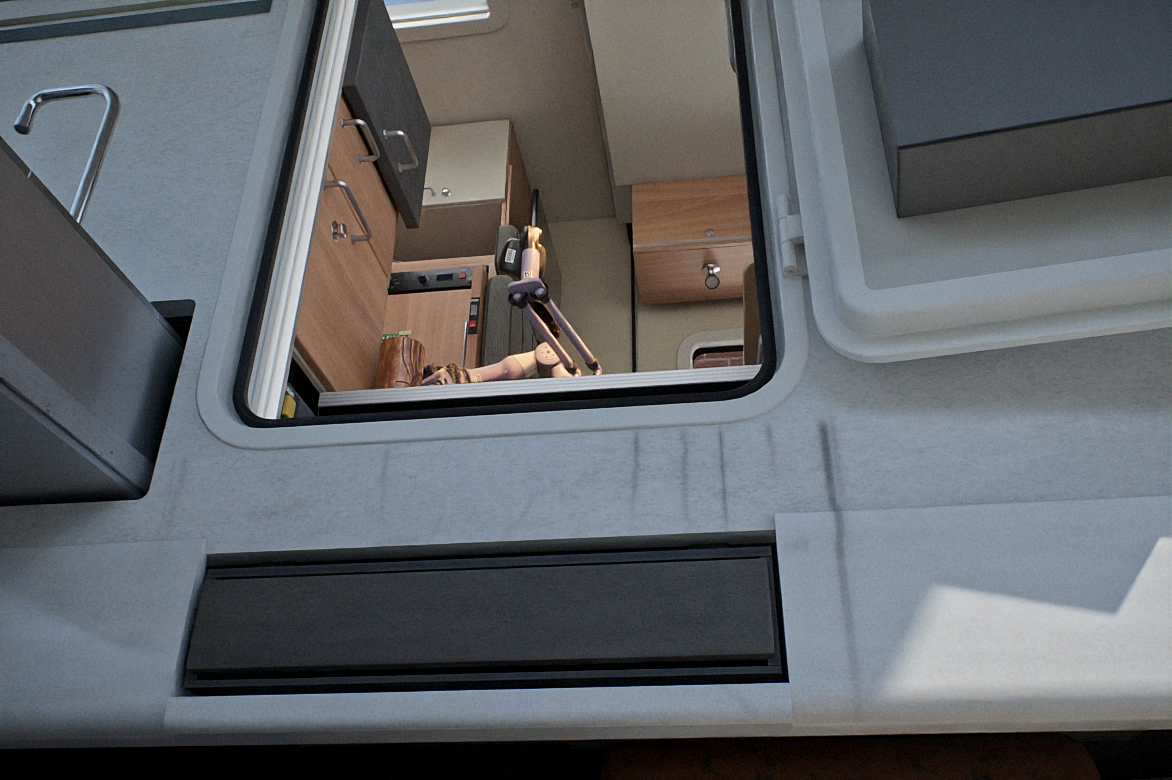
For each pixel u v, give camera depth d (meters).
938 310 0.929
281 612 0.966
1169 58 0.866
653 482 0.988
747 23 1.332
